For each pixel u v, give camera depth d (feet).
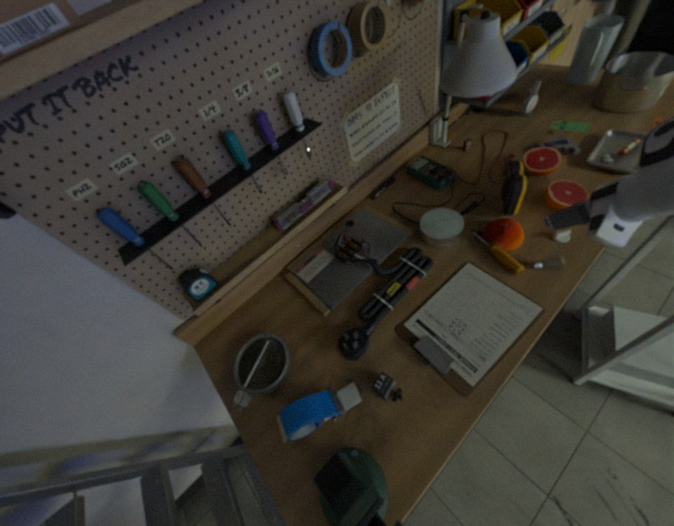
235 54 1.977
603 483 3.732
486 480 4.027
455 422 2.074
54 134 1.595
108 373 2.645
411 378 2.319
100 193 1.866
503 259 2.641
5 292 1.859
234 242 2.749
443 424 2.084
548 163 3.070
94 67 1.568
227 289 2.572
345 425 2.238
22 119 1.491
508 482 3.959
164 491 2.907
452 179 3.445
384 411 2.228
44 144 1.588
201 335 3.021
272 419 2.399
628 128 3.307
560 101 3.891
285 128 2.505
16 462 2.487
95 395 2.670
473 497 3.958
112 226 1.863
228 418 4.383
